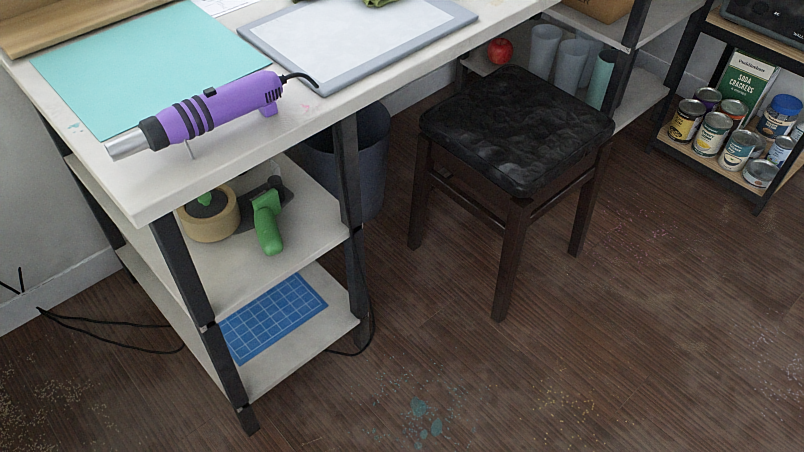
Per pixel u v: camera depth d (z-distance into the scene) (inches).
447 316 59.37
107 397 53.65
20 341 57.30
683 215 68.32
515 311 59.79
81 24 37.72
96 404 53.21
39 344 57.10
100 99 33.65
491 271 63.01
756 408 53.29
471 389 54.33
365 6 39.83
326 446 50.88
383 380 54.86
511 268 52.93
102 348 56.85
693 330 58.48
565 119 50.71
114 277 62.25
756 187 67.21
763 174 66.85
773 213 68.60
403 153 74.89
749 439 51.46
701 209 68.95
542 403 53.49
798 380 55.07
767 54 58.46
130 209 28.34
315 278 55.48
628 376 55.25
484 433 51.69
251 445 50.90
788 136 67.89
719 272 63.08
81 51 36.73
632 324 58.88
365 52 36.31
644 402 53.60
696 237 66.20
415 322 58.90
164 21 38.98
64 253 57.63
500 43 76.57
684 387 54.56
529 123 50.73
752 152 69.54
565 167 48.52
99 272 61.18
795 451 50.81
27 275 56.24
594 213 68.46
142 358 56.19
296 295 54.18
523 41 81.48
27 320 58.53
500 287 55.35
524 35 82.45
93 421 52.20
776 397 53.98
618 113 71.48
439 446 50.93
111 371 55.30
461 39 37.98
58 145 47.77
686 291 61.48
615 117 70.99
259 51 36.98
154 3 39.77
